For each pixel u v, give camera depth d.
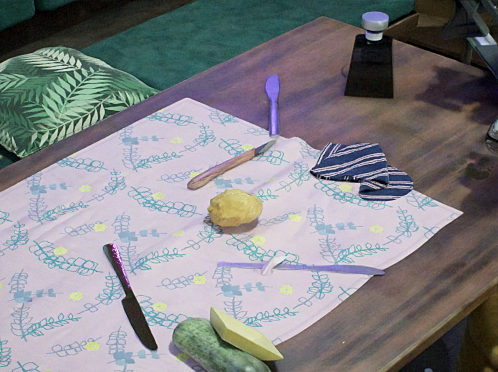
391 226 1.470
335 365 1.253
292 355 1.268
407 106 1.729
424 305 1.337
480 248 1.428
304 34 1.939
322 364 1.254
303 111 1.719
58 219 1.490
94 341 1.288
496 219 1.480
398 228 1.466
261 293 1.360
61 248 1.437
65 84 2.122
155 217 1.492
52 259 1.419
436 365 2.150
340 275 1.386
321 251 1.425
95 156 1.619
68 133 2.077
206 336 1.230
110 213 1.501
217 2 2.629
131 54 2.412
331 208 1.505
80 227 1.475
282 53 1.880
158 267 1.402
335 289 1.364
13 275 1.392
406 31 2.739
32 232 1.467
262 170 1.580
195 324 1.244
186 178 1.568
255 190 1.524
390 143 1.640
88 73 2.156
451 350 2.193
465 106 1.728
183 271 1.396
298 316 1.323
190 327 1.241
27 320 1.320
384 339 1.288
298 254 1.423
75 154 1.624
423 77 1.807
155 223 1.481
